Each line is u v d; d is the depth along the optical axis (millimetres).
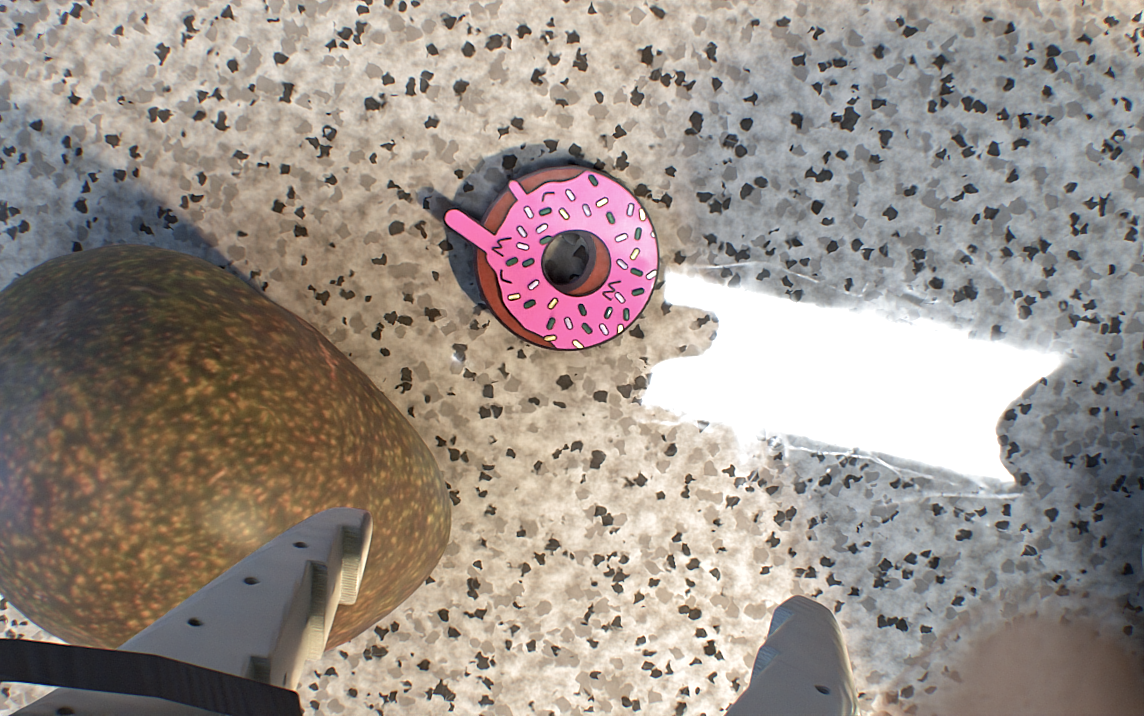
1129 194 260
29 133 268
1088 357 267
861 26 257
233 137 266
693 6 257
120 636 214
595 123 263
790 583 279
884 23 256
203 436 206
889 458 273
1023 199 262
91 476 201
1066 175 260
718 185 264
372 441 232
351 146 266
